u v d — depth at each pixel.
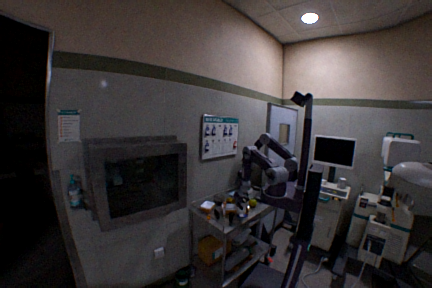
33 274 1.210
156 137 1.223
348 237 1.597
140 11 1.000
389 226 1.178
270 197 0.966
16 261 1.321
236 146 1.866
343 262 1.339
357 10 1.259
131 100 1.070
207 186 1.648
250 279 1.269
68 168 0.831
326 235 1.636
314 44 2.102
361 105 1.743
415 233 1.331
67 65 0.756
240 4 1.561
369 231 1.287
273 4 1.493
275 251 1.858
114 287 1.034
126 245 1.117
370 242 1.251
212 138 1.604
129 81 1.041
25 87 2.176
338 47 1.863
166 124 1.275
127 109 1.059
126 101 1.047
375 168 1.643
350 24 1.512
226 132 1.712
